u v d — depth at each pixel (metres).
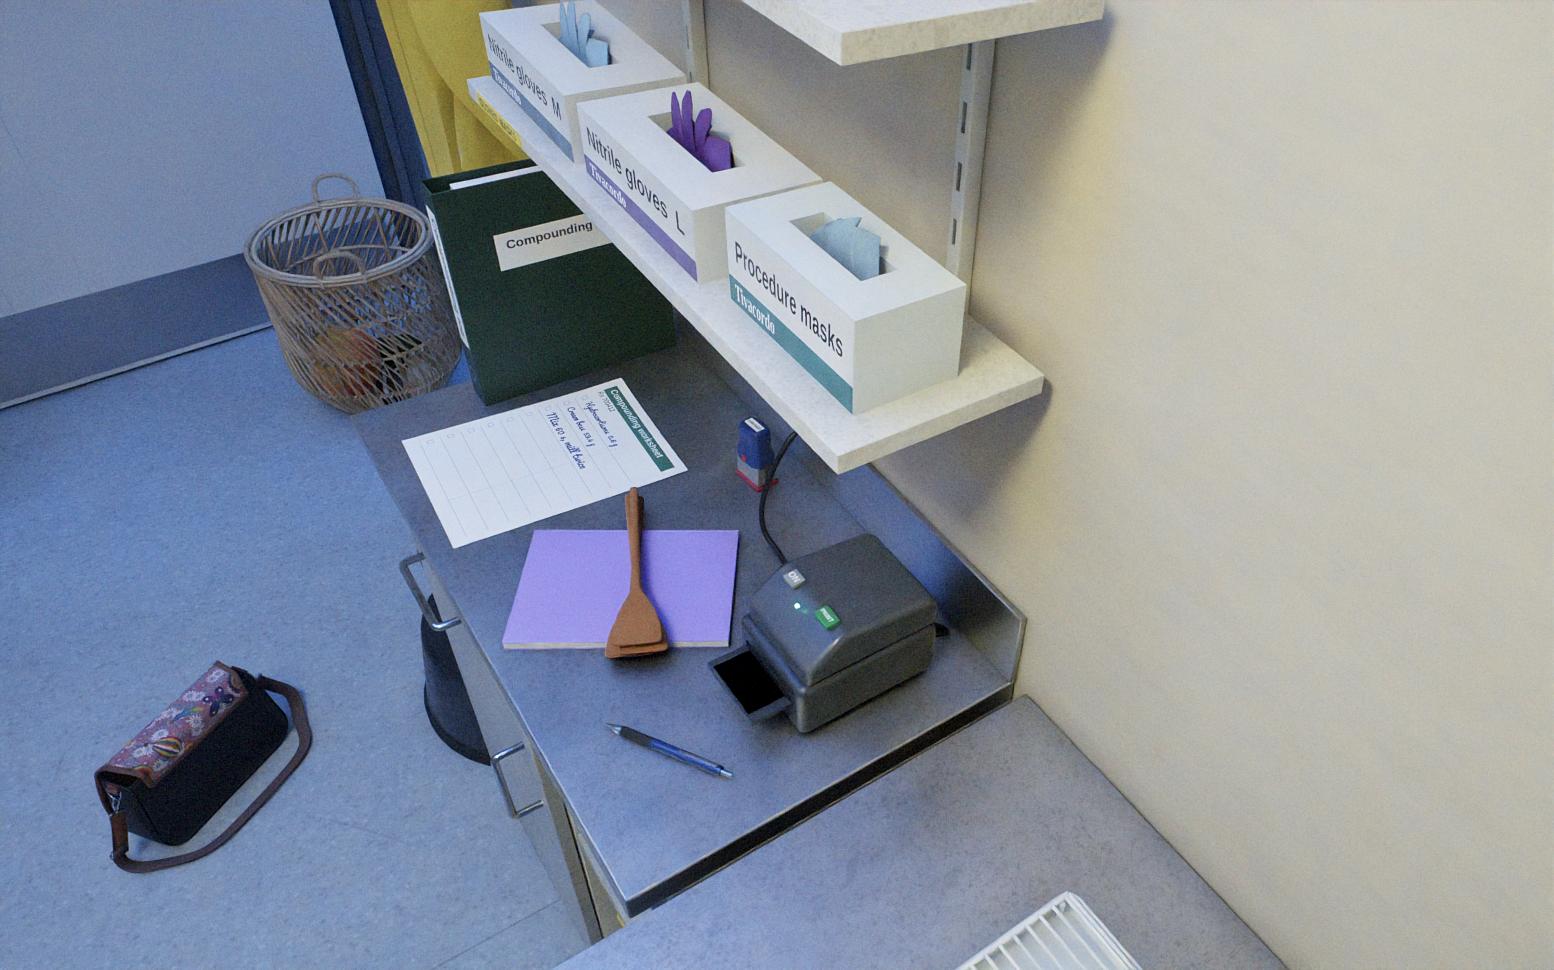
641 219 1.002
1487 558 0.654
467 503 1.287
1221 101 0.687
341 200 2.680
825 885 0.979
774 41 1.091
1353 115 0.618
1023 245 0.895
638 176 0.970
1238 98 0.676
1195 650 0.909
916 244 1.021
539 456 1.359
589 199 1.040
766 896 0.966
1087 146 0.795
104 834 1.881
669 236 0.962
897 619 1.069
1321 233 0.663
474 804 1.990
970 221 0.925
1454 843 0.758
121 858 1.807
